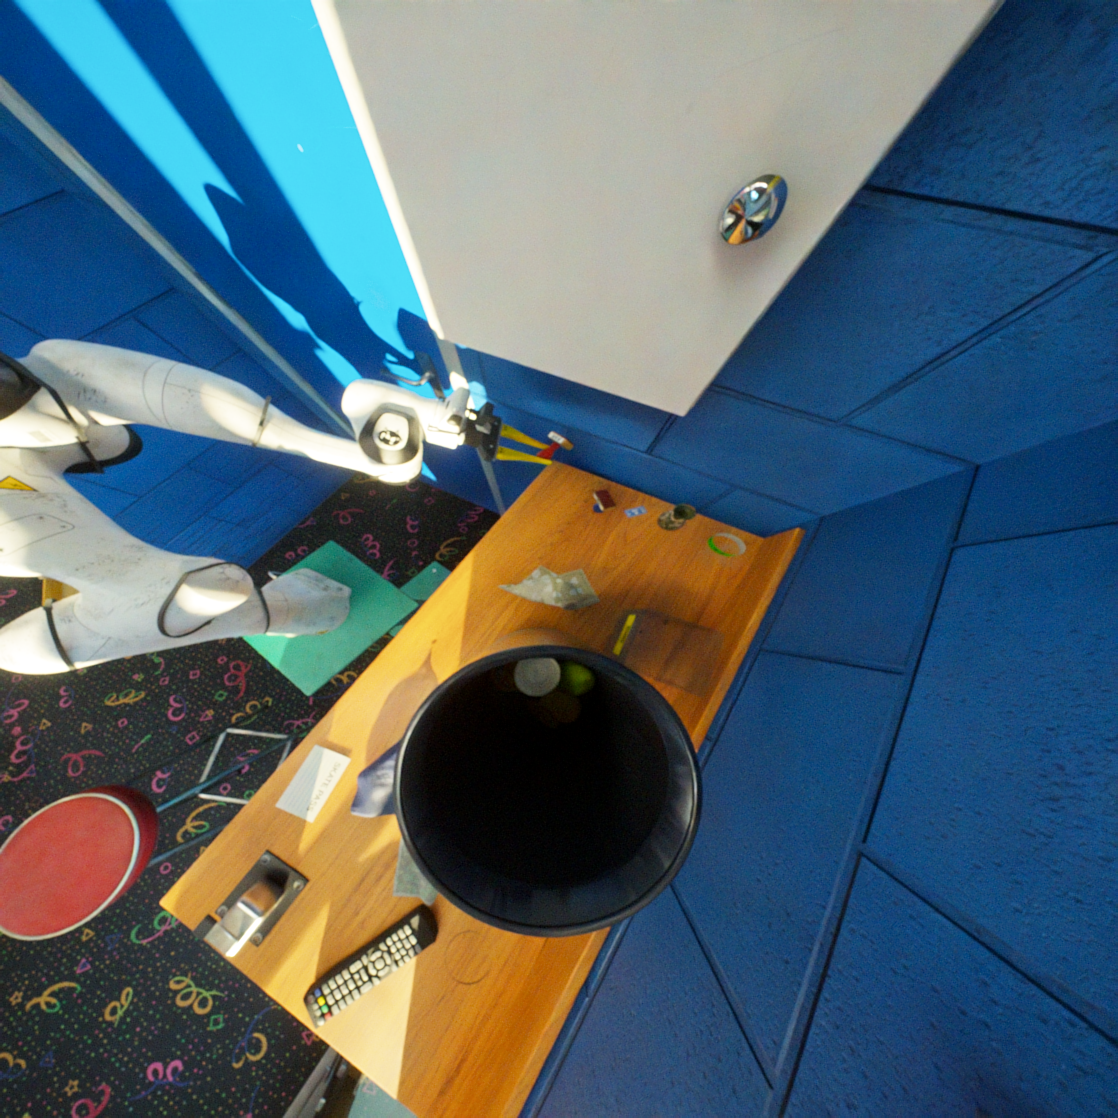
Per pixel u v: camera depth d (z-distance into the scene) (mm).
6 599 1554
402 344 658
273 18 286
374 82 199
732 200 163
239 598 396
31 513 317
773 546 609
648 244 215
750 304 221
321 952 443
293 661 662
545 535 675
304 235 502
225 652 1444
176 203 561
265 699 1369
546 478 728
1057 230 208
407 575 1567
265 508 1469
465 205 241
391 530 1661
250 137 395
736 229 171
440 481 1581
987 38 166
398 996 426
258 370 1113
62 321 738
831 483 489
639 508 695
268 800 509
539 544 667
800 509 577
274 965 439
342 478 1741
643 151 176
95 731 1333
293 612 558
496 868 235
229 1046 998
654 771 275
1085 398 277
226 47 321
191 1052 994
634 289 245
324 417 1374
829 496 516
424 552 1612
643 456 635
